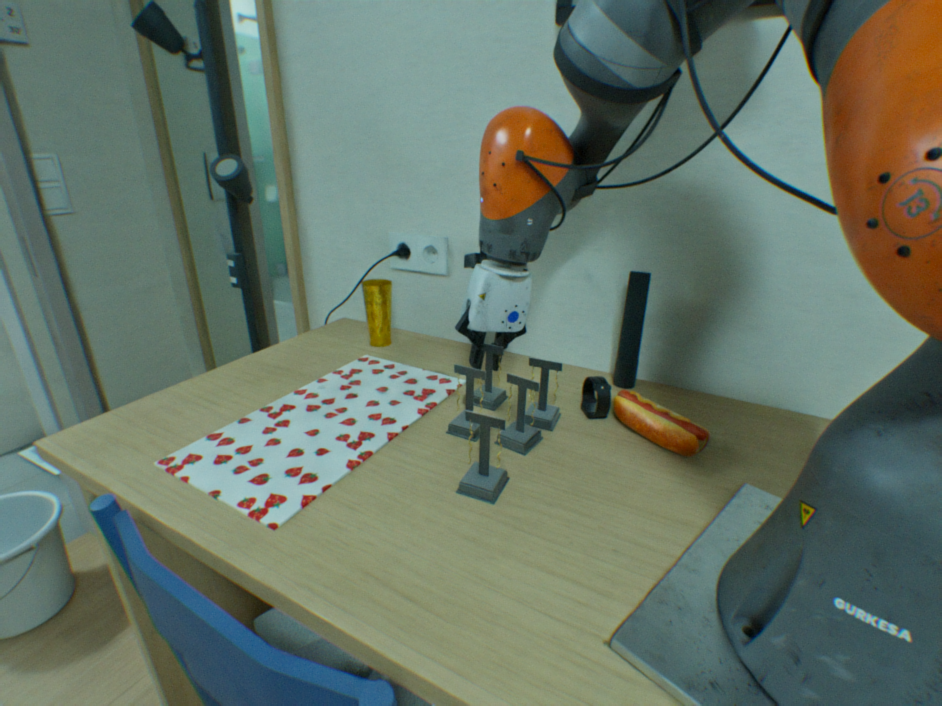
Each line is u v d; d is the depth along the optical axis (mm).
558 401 830
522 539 533
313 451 679
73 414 1411
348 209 1124
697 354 851
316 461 657
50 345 1327
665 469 652
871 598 312
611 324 910
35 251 1205
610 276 881
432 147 967
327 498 594
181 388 866
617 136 633
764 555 398
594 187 703
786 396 803
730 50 687
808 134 676
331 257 1201
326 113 1065
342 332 1140
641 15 483
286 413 777
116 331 1472
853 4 302
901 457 306
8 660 1159
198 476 624
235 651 369
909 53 249
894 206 241
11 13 1106
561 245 906
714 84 709
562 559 506
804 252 724
